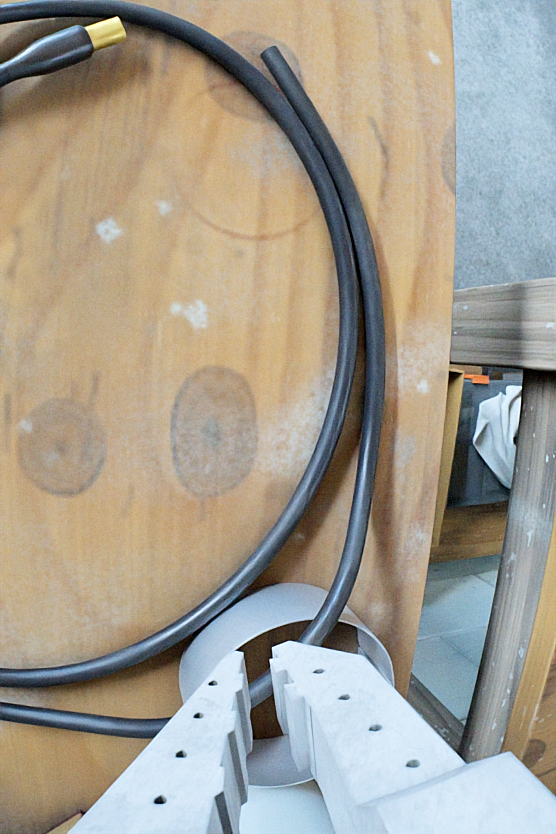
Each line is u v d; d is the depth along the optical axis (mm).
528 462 343
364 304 192
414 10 191
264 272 184
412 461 211
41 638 172
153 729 157
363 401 201
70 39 143
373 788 56
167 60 164
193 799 58
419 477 212
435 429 212
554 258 1299
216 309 180
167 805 57
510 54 1201
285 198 183
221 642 170
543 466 328
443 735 416
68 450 169
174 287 175
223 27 168
